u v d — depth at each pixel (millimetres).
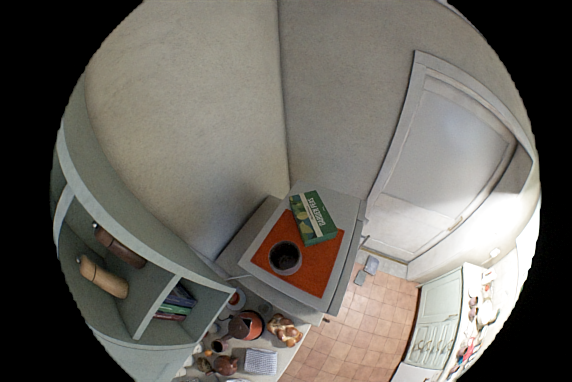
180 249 293
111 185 126
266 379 392
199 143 427
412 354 621
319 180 1070
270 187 984
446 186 796
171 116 303
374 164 766
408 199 1072
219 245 680
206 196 529
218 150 512
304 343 1074
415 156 826
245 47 391
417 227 1191
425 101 568
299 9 345
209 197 545
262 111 650
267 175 900
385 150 677
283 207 555
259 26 372
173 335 188
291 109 780
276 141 859
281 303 515
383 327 1084
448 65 236
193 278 211
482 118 350
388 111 542
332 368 835
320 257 411
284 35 476
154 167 309
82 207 102
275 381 385
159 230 259
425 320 823
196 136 407
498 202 406
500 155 347
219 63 348
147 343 93
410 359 586
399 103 490
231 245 709
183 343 187
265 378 396
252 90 537
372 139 677
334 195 590
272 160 894
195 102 351
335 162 894
